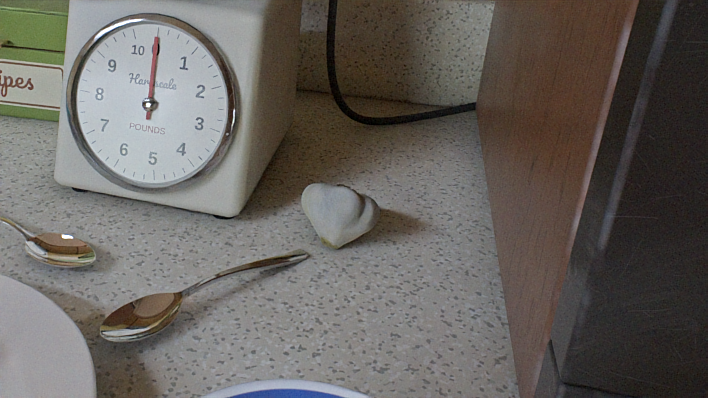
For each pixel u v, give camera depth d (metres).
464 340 0.398
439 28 0.651
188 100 0.475
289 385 0.299
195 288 0.405
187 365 0.371
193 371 0.368
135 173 0.488
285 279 0.438
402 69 0.672
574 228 0.286
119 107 0.487
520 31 0.459
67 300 0.412
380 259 0.461
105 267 0.440
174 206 0.491
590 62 0.290
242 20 0.463
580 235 0.273
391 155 0.589
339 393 0.296
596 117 0.272
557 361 0.283
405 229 0.493
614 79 0.260
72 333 0.358
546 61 0.371
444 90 0.672
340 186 0.464
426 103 0.681
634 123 0.233
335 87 0.599
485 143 0.547
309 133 0.619
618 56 0.258
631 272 0.252
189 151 0.478
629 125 0.235
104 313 0.404
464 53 0.655
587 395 0.276
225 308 0.412
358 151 0.593
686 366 0.262
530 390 0.322
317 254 0.462
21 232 0.450
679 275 0.249
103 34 0.481
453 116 0.664
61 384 0.332
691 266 0.247
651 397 0.270
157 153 0.483
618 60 0.258
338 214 0.449
